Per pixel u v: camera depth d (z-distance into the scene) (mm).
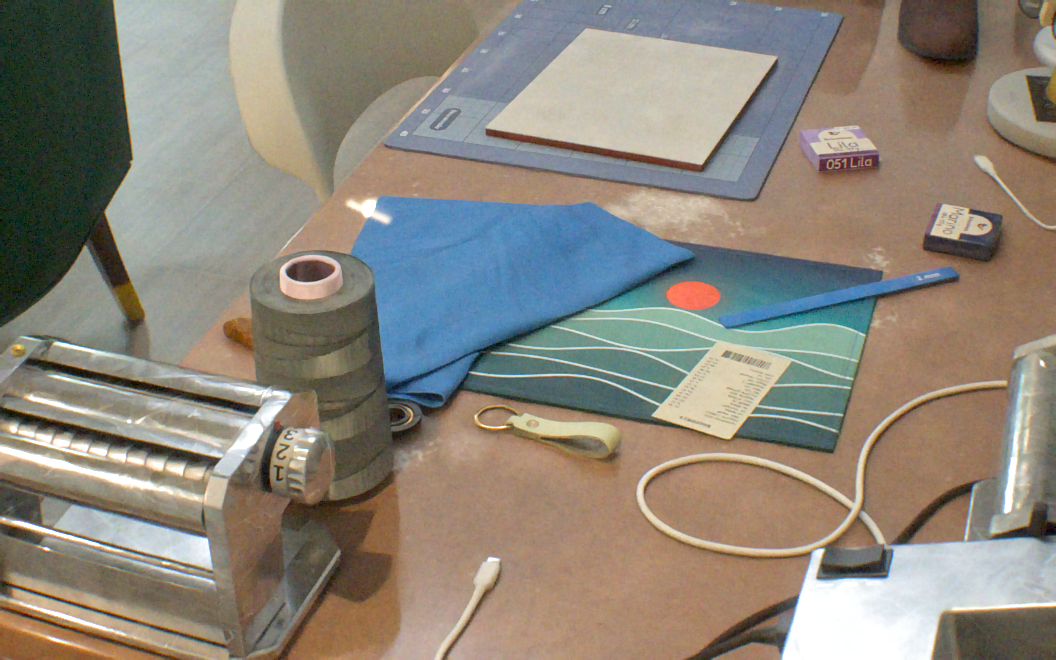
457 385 1114
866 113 1501
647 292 1225
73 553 948
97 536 963
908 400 1094
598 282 1230
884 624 729
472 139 1462
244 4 1590
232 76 1539
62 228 2135
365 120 3255
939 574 749
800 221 1322
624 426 1081
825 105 1518
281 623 897
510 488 1025
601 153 1428
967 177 1383
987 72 1580
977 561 749
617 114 1483
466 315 1185
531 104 1506
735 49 1631
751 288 1226
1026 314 1185
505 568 956
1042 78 1501
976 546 760
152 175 3065
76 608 906
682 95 1517
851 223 1316
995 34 1668
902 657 704
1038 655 719
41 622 913
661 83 1542
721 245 1291
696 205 1350
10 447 863
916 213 1328
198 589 865
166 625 889
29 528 891
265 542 877
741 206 1347
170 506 831
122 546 876
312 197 2971
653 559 959
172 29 3719
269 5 1577
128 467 844
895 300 1210
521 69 1597
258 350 979
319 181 1539
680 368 1134
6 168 1989
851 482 1017
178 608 878
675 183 1379
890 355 1144
